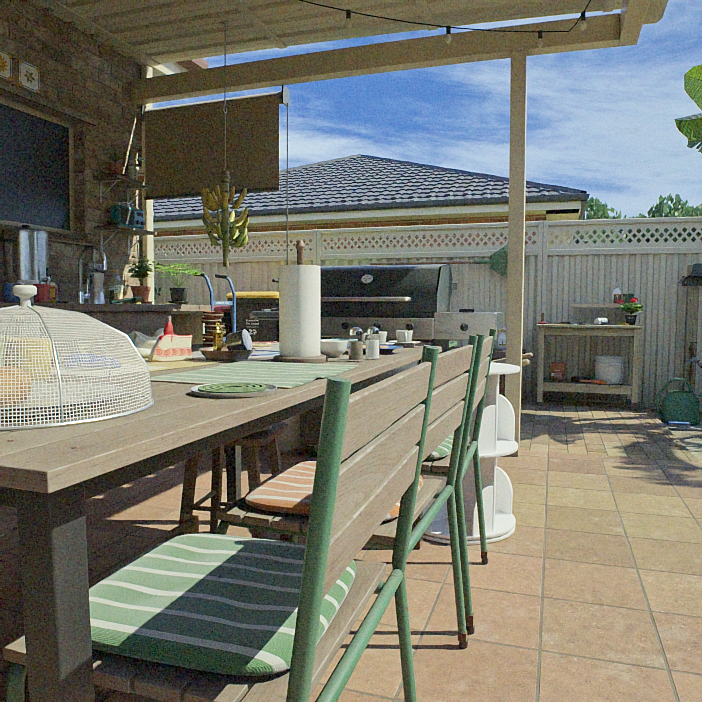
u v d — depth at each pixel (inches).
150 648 27.00
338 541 23.34
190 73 160.00
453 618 65.68
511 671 55.69
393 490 32.52
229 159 161.83
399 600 39.73
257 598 31.41
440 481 57.81
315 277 57.83
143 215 166.35
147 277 173.88
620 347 221.84
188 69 187.43
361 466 24.91
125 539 87.69
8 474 19.31
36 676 22.22
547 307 229.85
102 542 86.36
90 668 23.32
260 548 38.00
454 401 52.27
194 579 33.30
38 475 18.88
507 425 95.83
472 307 239.04
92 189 154.58
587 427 175.06
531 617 65.80
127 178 155.85
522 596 70.77
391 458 30.59
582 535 90.20
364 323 126.72
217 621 28.92
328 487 20.76
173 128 166.83
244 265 270.29
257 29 146.98
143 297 163.08
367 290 128.43
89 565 78.39
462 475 63.22
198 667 26.25
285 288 57.49
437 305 123.75
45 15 137.17
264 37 152.67
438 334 123.02
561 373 216.04
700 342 212.85
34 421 25.29
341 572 24.57
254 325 233.28
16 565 77.77
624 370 221.59
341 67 146.40
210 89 158.45
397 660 57.61
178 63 182.65
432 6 133.34
